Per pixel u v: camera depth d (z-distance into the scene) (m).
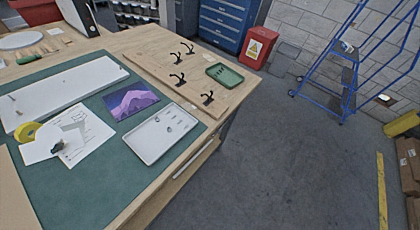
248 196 1.153
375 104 1.910
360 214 1.152
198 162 1.060
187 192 1.117
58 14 1.404
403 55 1.490
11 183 0.315
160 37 0.887
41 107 0.445
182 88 0.591
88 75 0.568
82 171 0.362
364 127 1.855
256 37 2.042
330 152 1.526
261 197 1.160
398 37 1.443
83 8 1.063
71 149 0.387
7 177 0.321
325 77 2.138
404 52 1.472
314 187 1.261
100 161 0.385
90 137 0.423
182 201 1.073
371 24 1.526
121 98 0.530
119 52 0.731
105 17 2.991
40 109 0.440
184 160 0.430
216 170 1.257
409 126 1.617
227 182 1.204
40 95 0.475
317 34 1.907
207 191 1.140
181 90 0.583
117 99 0.524
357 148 1.609
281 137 1.571
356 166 1.453
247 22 2.115
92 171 0.366
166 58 0.746
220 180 1.207
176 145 0.446
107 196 0.336
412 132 1.682
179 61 0.736
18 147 0.372
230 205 1.097
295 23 1.994
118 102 0.516
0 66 0.867
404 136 1.855
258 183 1.229
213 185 1.175
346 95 1.836
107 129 0.448
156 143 0.438
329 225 1.078
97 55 0.686
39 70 0.578
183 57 0.772
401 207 1.223
